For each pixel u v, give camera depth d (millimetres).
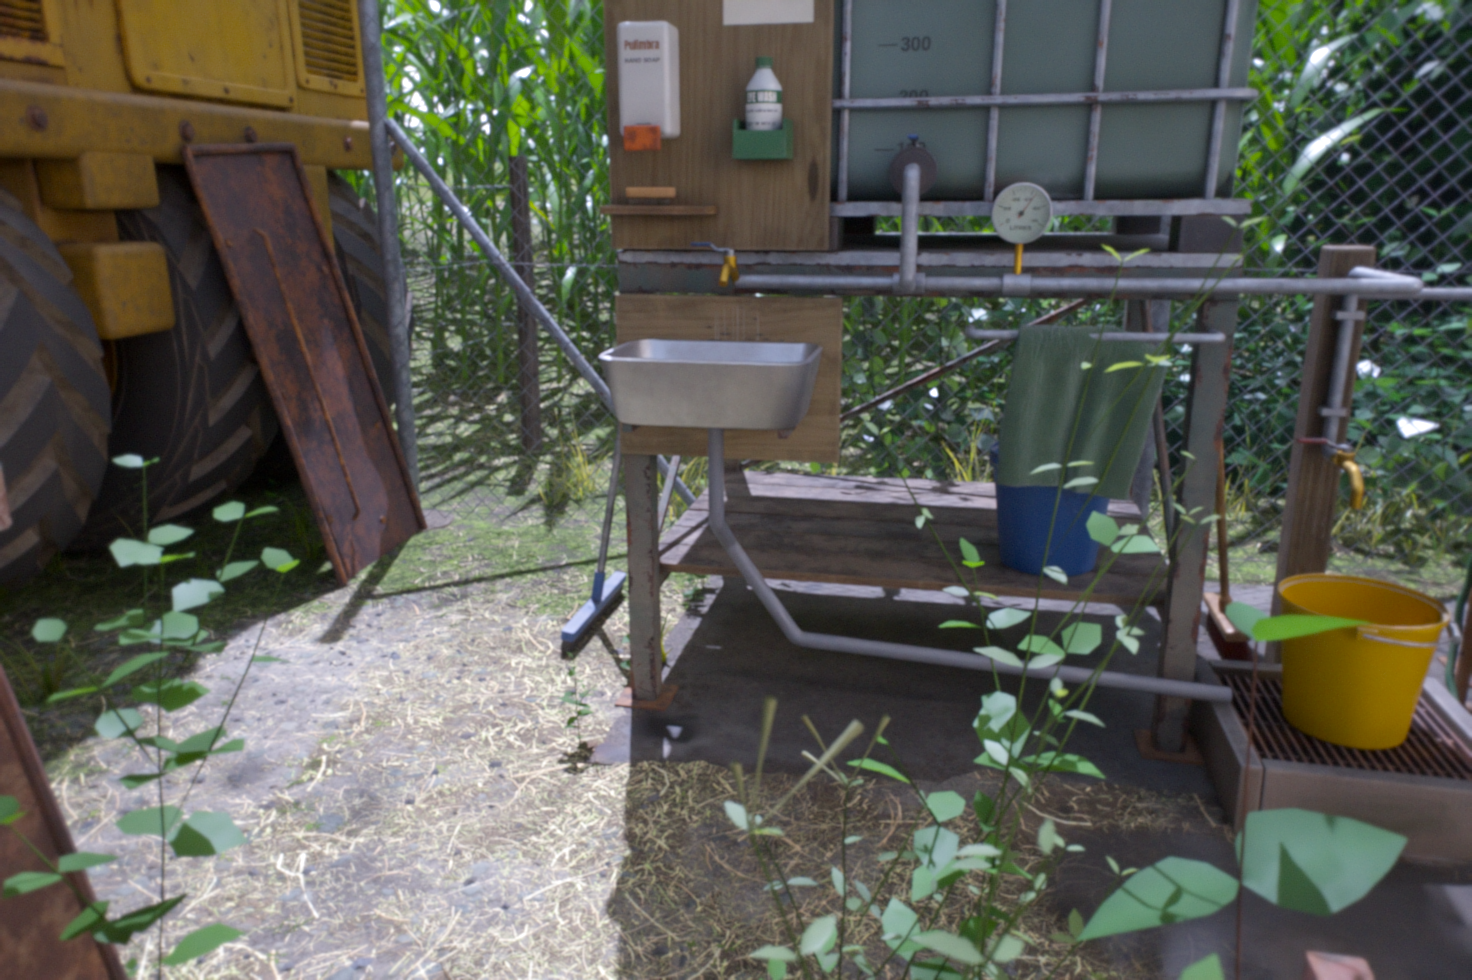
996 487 2412
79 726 2401
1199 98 1941
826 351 2165
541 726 2386
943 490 3048
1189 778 2169
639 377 1979
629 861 1909
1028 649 980
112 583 3272
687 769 2196
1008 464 2059
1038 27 1982
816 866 1893
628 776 2179
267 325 3203
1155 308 3154
